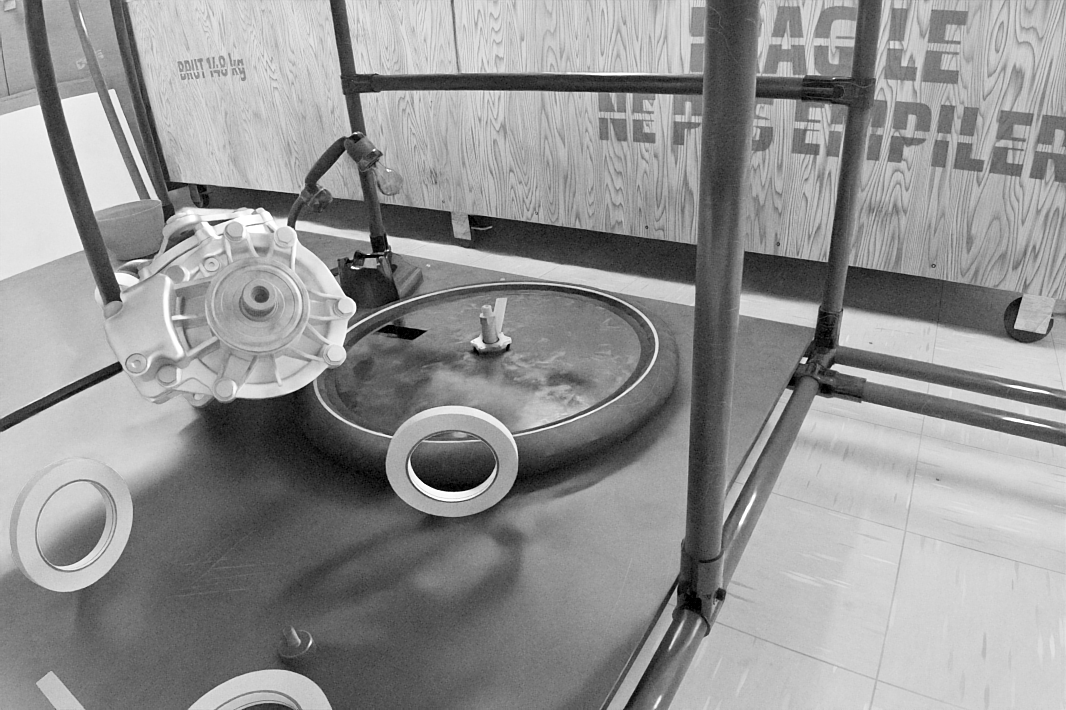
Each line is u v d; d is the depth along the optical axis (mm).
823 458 890
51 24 1718
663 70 1244
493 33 1379
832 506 801
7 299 1126
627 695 577
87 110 1829
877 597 669
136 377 530
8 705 372
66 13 1752
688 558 473
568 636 459
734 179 334
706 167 337
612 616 475
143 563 517
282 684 406
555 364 760
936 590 673
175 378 567
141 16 1949
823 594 676
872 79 718
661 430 692
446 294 958
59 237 1768
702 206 349
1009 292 1424
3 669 401
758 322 936
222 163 2067
